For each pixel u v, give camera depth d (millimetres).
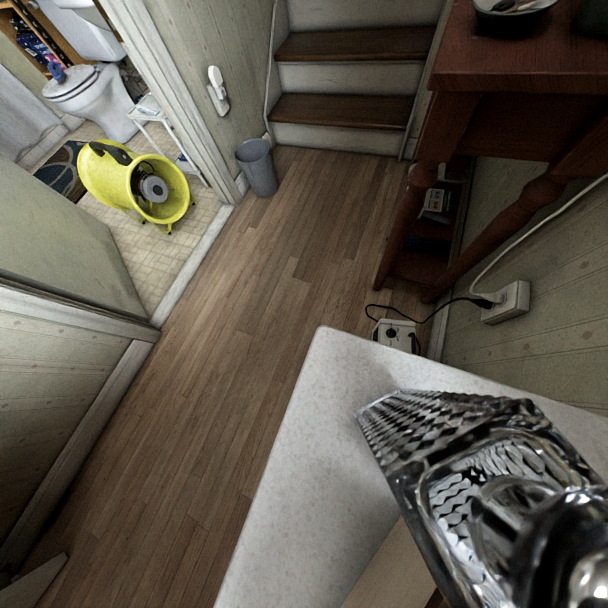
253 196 1394
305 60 1241
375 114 1225
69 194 1692
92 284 946
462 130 352
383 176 1293
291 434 156
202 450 882
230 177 1239
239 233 1293
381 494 136
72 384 817
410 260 877
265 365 974
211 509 804
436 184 1001
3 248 694
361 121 1220
